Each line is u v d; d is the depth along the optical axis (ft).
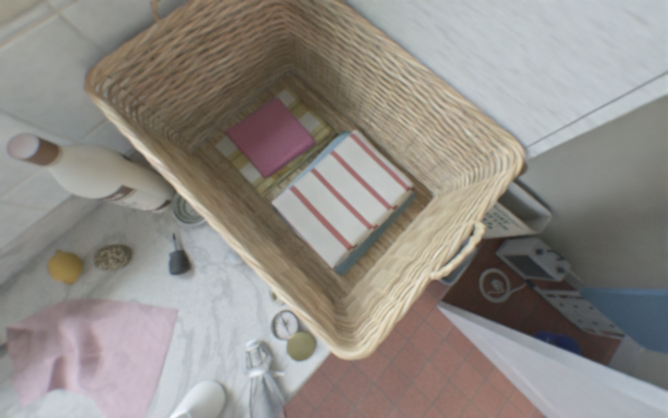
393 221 1.732
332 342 0.874
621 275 3.733
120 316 1.587
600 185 2.970
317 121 1.891
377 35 1.189
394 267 1.343
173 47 1.259
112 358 1.532
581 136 2.726
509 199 4.064
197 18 1.248
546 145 1.072
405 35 1.169
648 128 2.273
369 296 1.271
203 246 1.711
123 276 1.645
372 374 4.232
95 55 1.158
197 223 1.669
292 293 0.974
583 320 4.099
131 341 1.558
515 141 1.081
